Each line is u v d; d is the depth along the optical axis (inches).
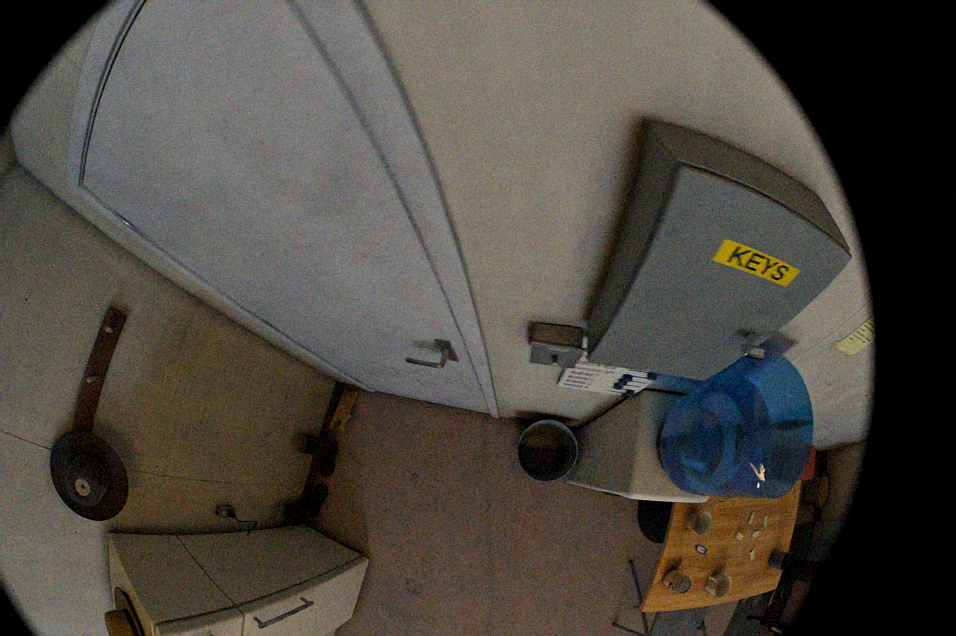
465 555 54.57
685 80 2.39
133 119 6.86
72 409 19.40
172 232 20.07
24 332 11.37
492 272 16.40
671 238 5.84
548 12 2.82
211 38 4.00
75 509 16.13
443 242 14.68
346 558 56.15
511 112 6.85
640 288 8.58
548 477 48.18
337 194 13.58
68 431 18.41
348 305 27.99
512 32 3.93
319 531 68.47
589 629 35.21
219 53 4.88
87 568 15.00
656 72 2.86
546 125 6.83
